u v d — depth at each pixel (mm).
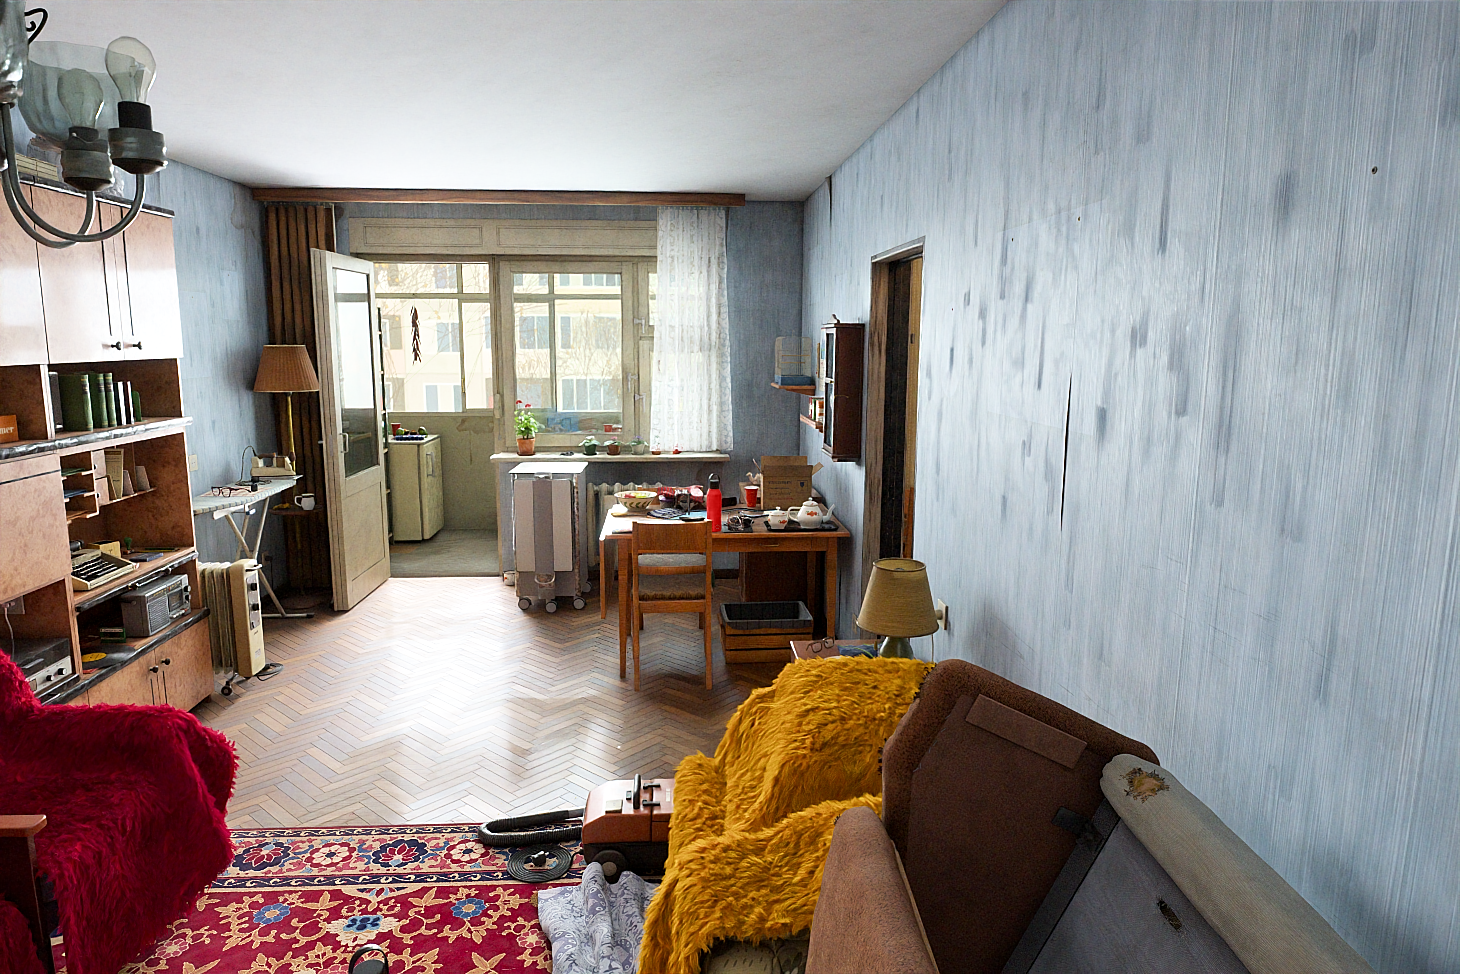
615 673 4647
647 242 6069
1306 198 1305
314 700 4270
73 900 2194
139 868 2478
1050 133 2182
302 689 4402
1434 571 1088
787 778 2071
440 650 4967
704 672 4668
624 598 4517
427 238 5967
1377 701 1179
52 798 2421
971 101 2745
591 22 2631
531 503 5506
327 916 2665
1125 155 1825
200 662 4114
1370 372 1188
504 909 2709
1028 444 2335
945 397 3030
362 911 2691
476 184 5469
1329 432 1265
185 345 4801
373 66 3062
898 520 4306
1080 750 1469
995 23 2537
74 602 3261
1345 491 1235
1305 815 1314
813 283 5726
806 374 5862
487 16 2581
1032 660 2316
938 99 3077
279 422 5939
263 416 5741
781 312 6214
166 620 3881
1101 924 1356
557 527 5536
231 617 4313
